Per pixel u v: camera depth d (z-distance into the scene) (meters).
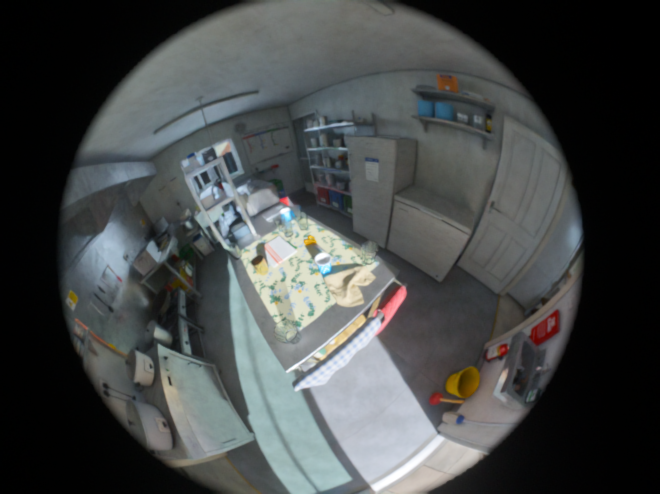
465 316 1.070
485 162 0.701
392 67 0.622
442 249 1.233
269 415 0.759
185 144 1.570
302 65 0.692
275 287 0.738
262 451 0.416
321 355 0.998
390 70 0.705
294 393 0.939
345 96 1.432
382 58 0.483
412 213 1.349
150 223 1.696
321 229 1.026
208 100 0.780
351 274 0.690
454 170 1.090
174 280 1.469
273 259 0.869
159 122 0.512
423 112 0.804
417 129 1.132
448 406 0.488
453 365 0.776
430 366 0.871
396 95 0.970
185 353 0.836
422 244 1.433
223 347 1.290
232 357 1.207
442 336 1.033
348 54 0.498
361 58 0.550
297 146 3.039
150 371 0.310
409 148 1.205
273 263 0.846
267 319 0.615
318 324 0.574
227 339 1.366
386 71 0.754
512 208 0.589
